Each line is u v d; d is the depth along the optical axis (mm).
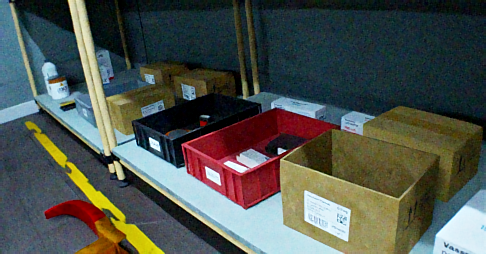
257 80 1651
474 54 984
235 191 869
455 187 797
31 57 2291
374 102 1304
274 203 874
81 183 1396
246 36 1707
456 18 990
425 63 1110
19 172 1542
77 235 1090
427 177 638
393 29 1155
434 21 1043
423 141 794
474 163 841
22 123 2189
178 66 1958
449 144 766
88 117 1643
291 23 1477
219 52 1903
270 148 1101
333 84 1420
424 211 672
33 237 1094
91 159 1594
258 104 1239
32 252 1024
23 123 2186
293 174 718
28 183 1437
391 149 741
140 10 2408
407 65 1160
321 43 1398
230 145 1106
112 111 1514
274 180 898
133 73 2525
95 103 1288
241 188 835
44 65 2194
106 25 2570
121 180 1334
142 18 2422
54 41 2364
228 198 915
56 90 2112
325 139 829
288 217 773
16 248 1045
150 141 1176
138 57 2655
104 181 1396
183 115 1349
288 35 1511
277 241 747
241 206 877
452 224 503
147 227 1102
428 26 1063
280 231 776
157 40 2359
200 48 2020
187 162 1034
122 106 1434
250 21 1553
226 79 1688
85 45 1154
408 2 1085
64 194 1330
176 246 1008
